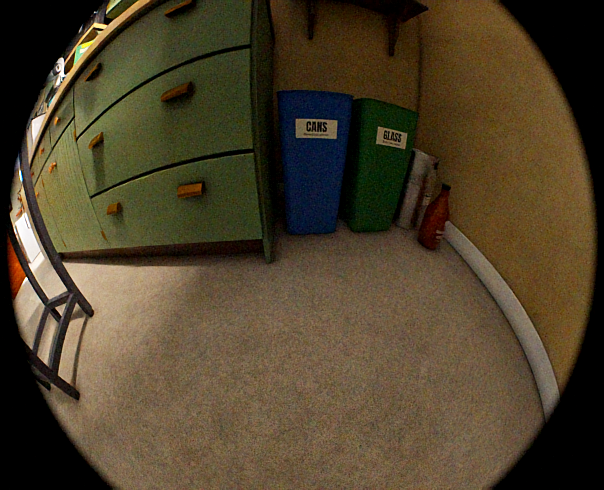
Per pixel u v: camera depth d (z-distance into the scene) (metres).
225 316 0.432
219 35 0.200
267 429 0.225
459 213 0.631
